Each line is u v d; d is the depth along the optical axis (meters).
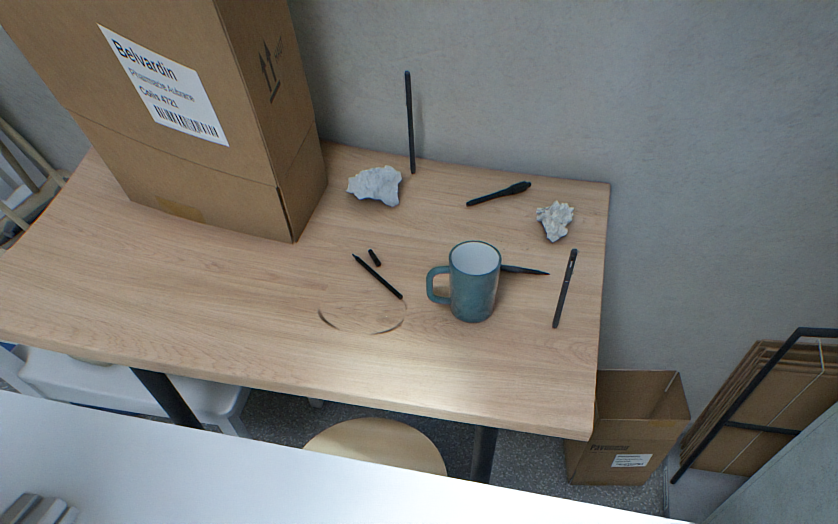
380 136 1.045
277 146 0.824
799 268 1.149
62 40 0.797
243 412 1.667
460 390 0.788
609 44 0.898
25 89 1.182
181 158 0.853
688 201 1.056
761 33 0.891
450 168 1.047
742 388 1.269
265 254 0.911
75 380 1.129
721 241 1.114
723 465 1.543
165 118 0.814
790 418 1.330
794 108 0.948
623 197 1.064
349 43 0.953
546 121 0.978
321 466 0.592
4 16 0.809
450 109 0.987
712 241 1.116
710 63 0.909
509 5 0.884
